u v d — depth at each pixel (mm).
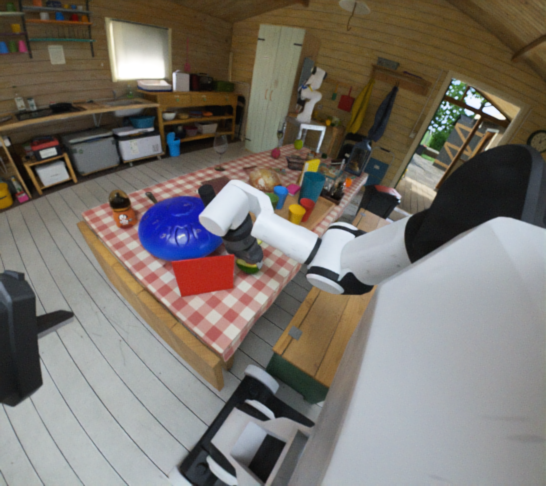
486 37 1651
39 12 1118
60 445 581
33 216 1441
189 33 2516
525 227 65
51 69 1485
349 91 2723
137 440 709
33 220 1411
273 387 909
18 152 1579
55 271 1168
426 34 1948
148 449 698
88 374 834
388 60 2197
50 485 462
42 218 1458
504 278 51
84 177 2044
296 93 2812
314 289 1074
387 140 2845
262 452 370
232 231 452
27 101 1445
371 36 2249
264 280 683
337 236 381
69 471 528
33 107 1473
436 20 1815
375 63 2405
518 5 1015
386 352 60
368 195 2384
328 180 1258
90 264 1297
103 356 923
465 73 1956
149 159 2681
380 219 1853
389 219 2887
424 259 91
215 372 524
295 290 1585
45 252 1242
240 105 3777
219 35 2915
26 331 120
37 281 1072
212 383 700
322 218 1039
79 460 572
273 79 2719
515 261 52
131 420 760
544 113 1685
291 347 815
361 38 2316
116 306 1144
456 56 1913
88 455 599
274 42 2431
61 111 1555
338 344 867
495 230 69
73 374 806
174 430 785
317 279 355
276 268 735
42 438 567
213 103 3151
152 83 2449
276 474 265
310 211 938
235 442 381
